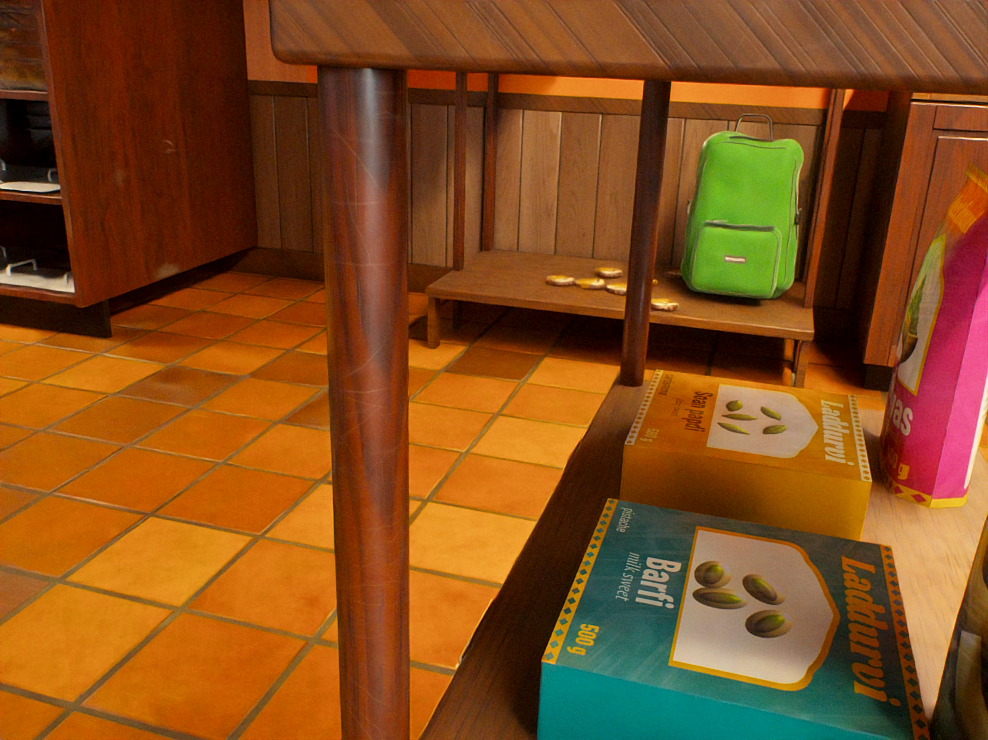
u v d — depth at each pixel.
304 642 1.168
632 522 0.510
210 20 2.515
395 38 0.212
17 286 2.283
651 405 0.678
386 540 0.272
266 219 2.866
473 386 2.053
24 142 2.669
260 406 1.904
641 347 0.840
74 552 1.349
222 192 2.676
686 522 0.512
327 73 0.227
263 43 2.678
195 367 2.113
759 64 0.190
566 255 2.612
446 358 2.227
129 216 2.301
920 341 0.633
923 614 0.521
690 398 0.694
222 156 2.653
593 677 0.389
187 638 1.168
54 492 1.522
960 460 0.634
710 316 2.066
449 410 1.914
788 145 2.082
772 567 0.471
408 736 0.308
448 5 0.206
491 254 2.593
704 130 2.389
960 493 0.643
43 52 1.985
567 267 2.473
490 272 2.391
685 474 0.605
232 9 2.606
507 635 0.489
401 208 0.243
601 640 0.408
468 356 2.246
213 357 2.181
